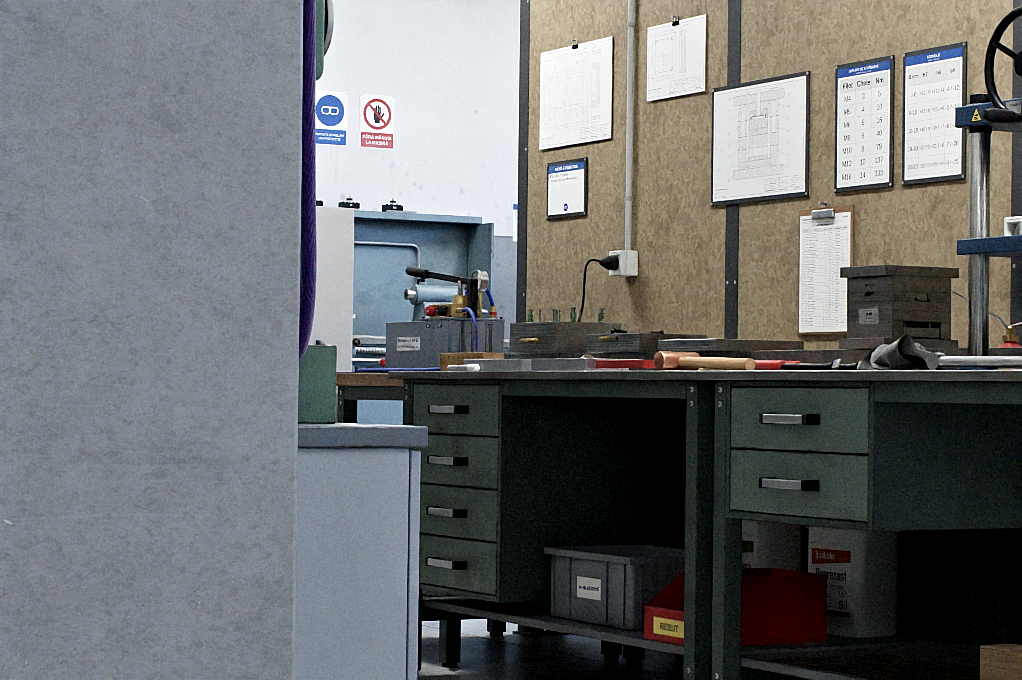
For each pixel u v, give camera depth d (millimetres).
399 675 3352
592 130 7050
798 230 6149
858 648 5303
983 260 4575
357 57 9174
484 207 9436
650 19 6794
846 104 5972
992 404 4712
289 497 2221
